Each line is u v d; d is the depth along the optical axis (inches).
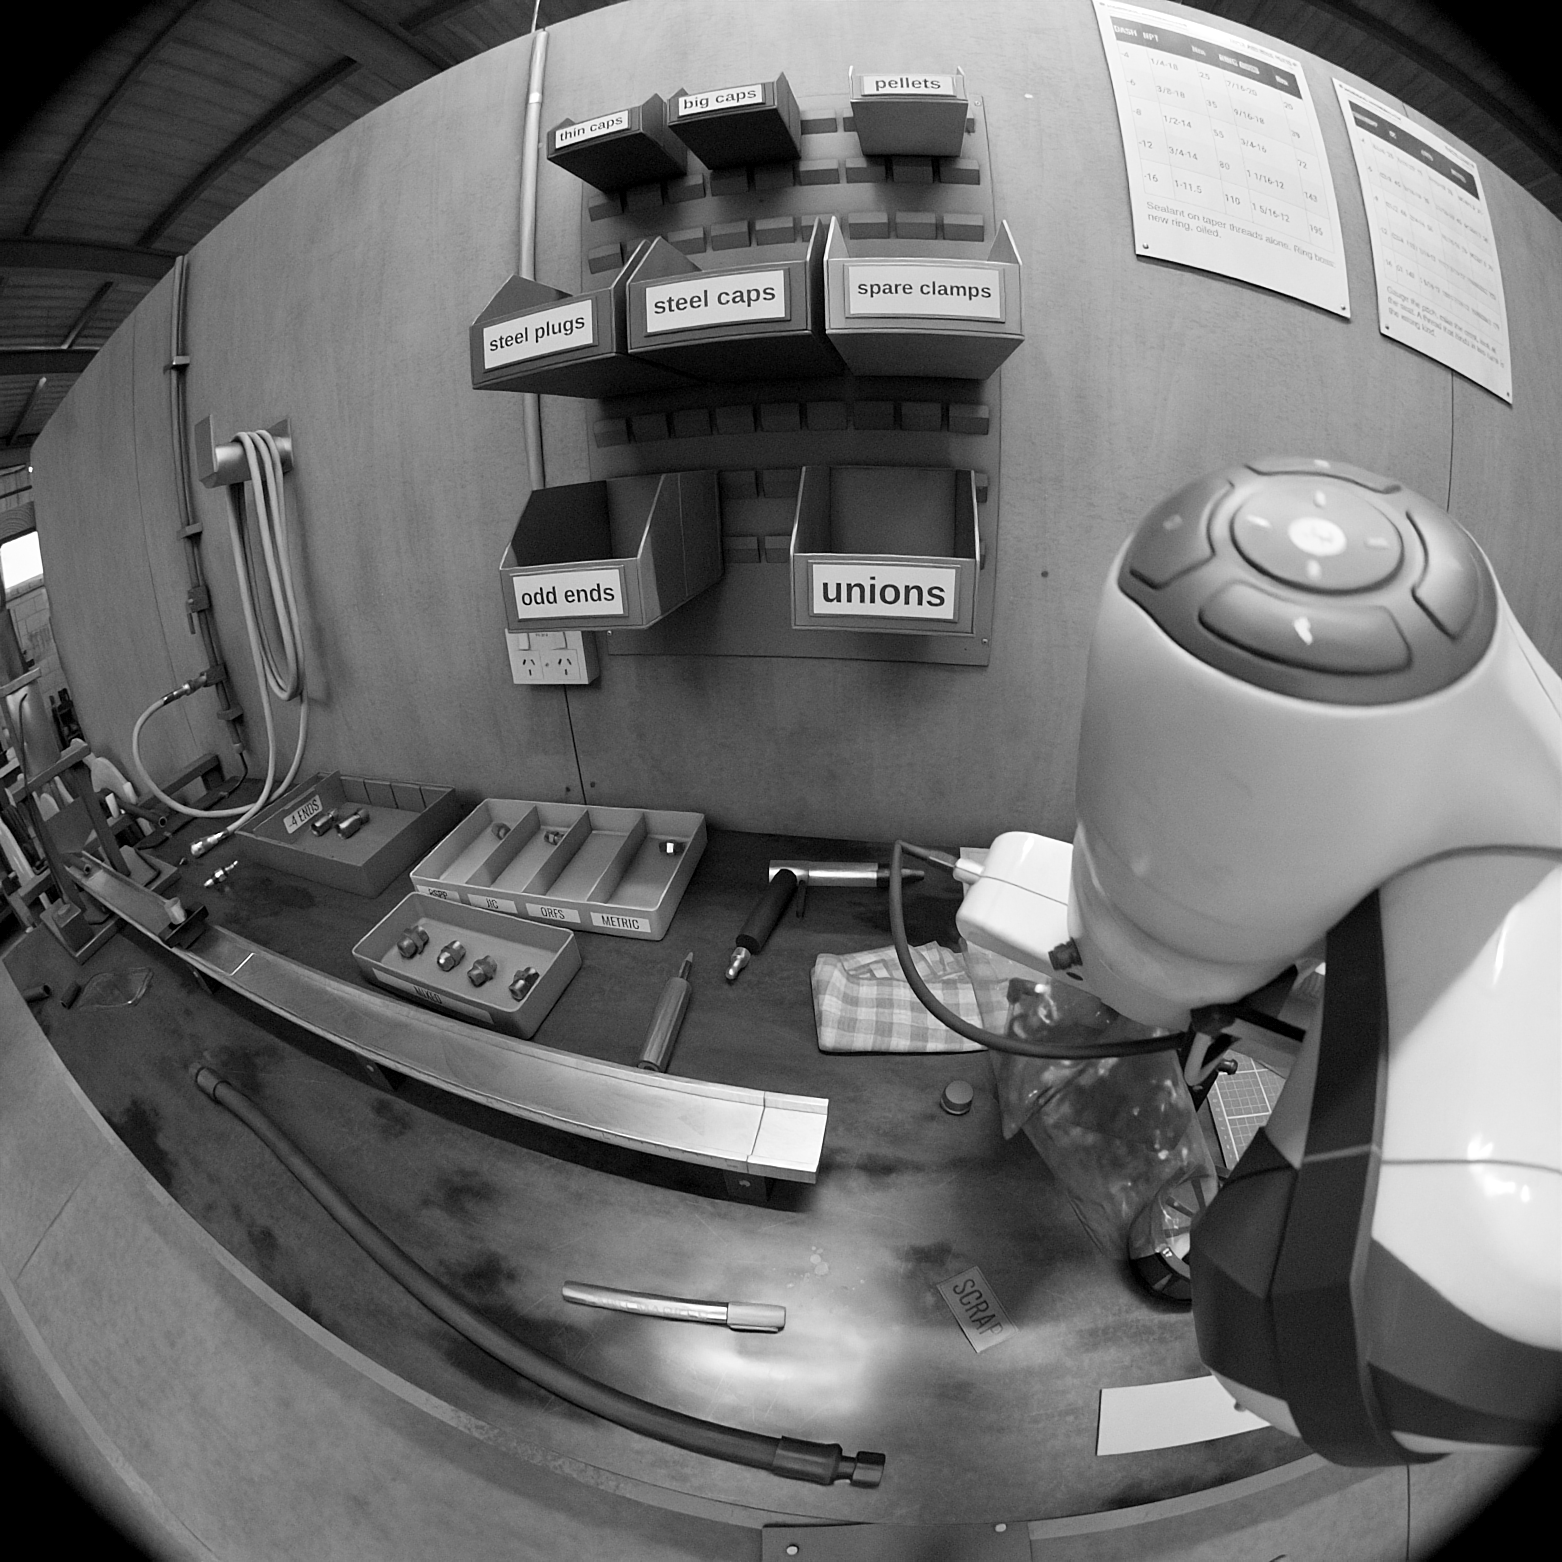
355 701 35.50
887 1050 19.95
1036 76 13.43
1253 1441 5.91
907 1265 13.25
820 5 12.78
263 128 43.64
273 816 30.33
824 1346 11.25
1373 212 11.25
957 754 29.71
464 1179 15.11
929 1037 20.05
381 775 38.00
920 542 24.91
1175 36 9.56
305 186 18.46
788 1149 14.90
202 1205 11.26
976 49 13.19
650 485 25.67
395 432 26.55
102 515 32.72
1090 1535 15.51
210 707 39.69
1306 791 2.74
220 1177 12.52
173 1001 19.11
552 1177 15.64
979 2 11.37
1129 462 21.86
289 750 39.29
